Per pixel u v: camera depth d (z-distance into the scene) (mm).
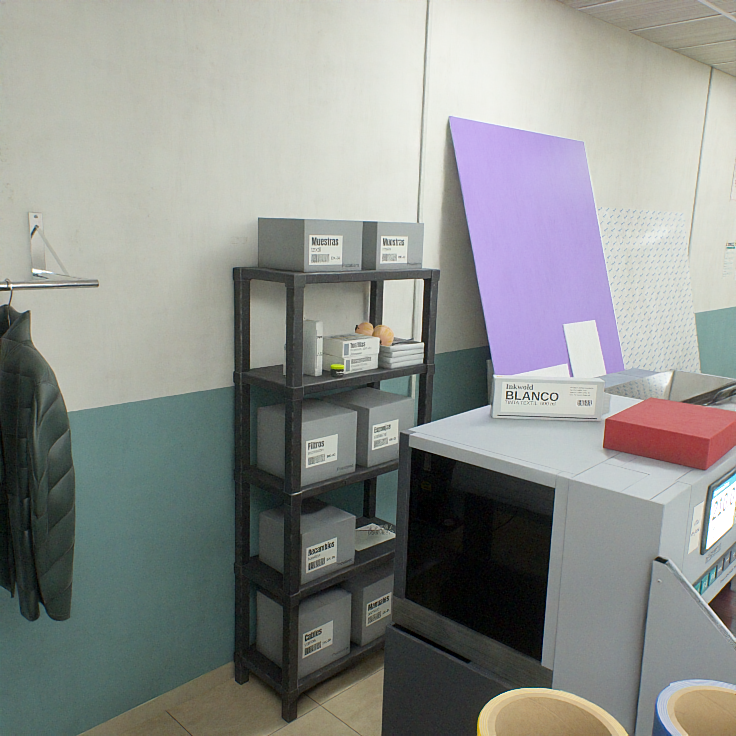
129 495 2529
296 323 2446
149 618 2668
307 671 2802
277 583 2713
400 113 3156
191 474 2694
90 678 2540
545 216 3814
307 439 2609
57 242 2222
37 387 1673
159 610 2692
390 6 3018
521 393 1878
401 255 2800
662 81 4785
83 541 2437
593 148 4322
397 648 1799
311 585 2707
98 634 2533
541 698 513
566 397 1878
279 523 2763
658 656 1348
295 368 2474
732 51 4812
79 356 2325
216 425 2737
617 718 1449
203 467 2727
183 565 2735
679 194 5246
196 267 2570
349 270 2618
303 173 2837
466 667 1660
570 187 4031
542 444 1675
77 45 2175
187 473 2681
